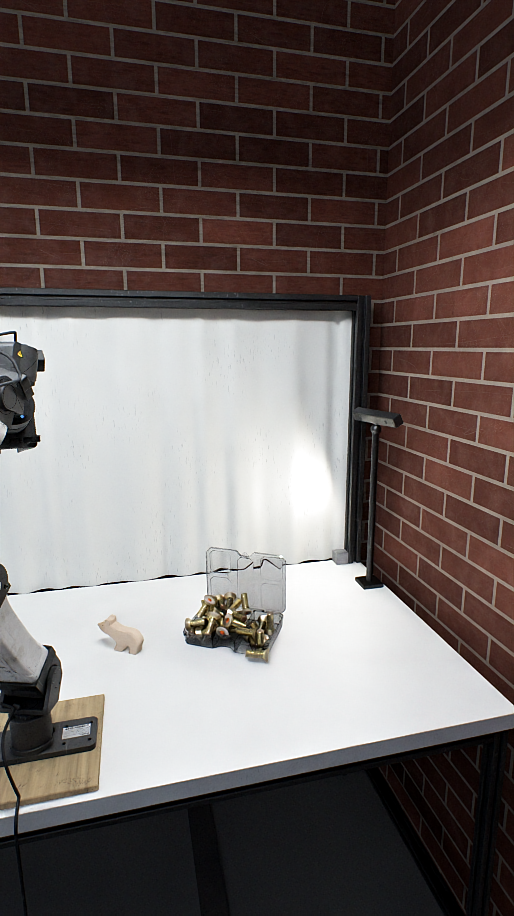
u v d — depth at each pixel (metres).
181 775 0.804
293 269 1.436
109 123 1.254
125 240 1.315
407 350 1.394
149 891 1.375
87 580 1.433
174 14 1.241
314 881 1.400
